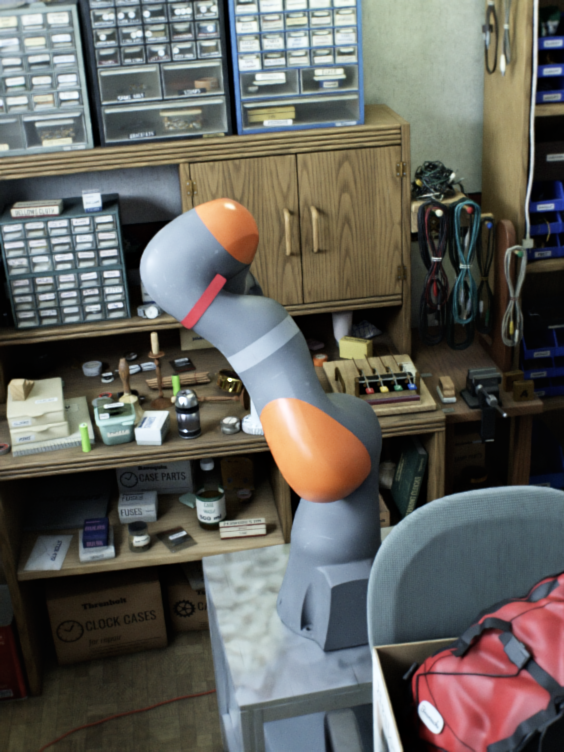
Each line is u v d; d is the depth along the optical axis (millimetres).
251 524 2564
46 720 2561
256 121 2482
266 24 2355
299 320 2936
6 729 2539
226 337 1796
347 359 2763
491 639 1462
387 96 2735
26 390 2460
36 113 2547
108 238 2600
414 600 1603
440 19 2666
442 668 1499
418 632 1626
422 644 1604
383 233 2579
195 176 2461
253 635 1968
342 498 1826
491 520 1577
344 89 2459
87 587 2687
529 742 1364
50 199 2645
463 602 1621
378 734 1622
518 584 1621
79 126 2573
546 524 1585
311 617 1961
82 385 2716
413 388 2441
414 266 2948
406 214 2564
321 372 2699
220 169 2462
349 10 2456
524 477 2653
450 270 2967
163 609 2739
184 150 2431
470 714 1437
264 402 1808
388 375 2526
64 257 2531
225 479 2773
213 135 2449
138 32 2330
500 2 2514
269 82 2585
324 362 2706
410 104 2751
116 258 2599
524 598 1493
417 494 2591
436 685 1497
